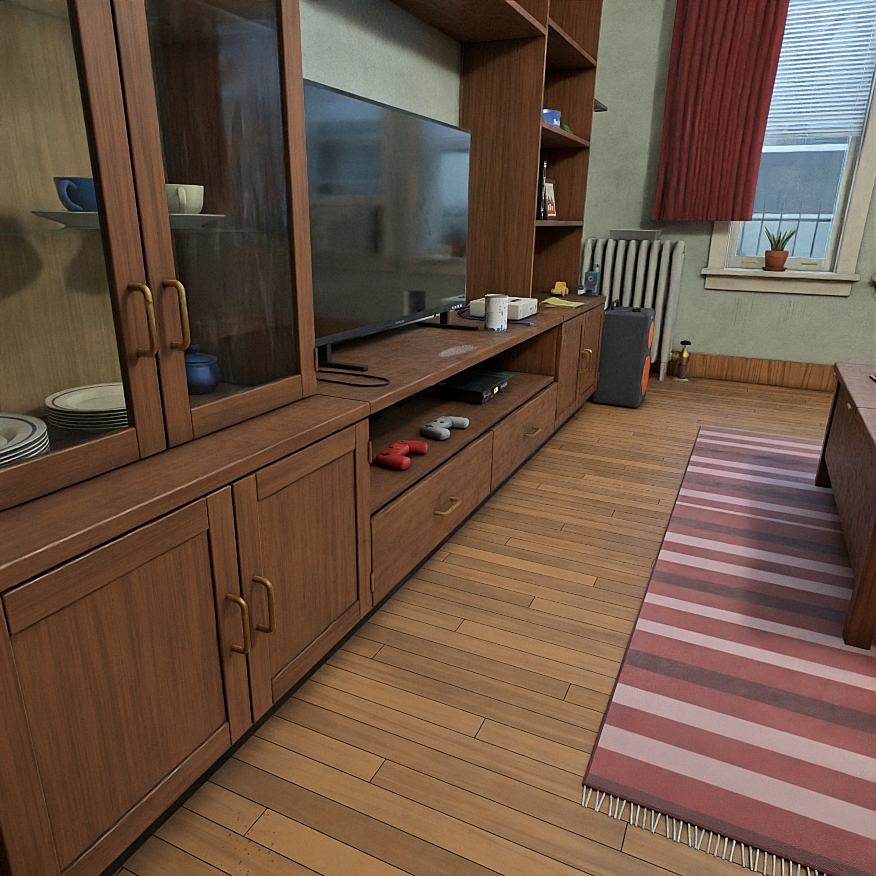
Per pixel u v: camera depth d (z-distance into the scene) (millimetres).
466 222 2186
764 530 2052
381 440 1832
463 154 2086
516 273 2568
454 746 1199
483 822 1050
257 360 1362
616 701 1310
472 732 1232
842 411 2133
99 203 856
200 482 911
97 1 805
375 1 1899
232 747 1166
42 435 931
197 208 1182
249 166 1238
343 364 1568
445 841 1017
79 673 789
